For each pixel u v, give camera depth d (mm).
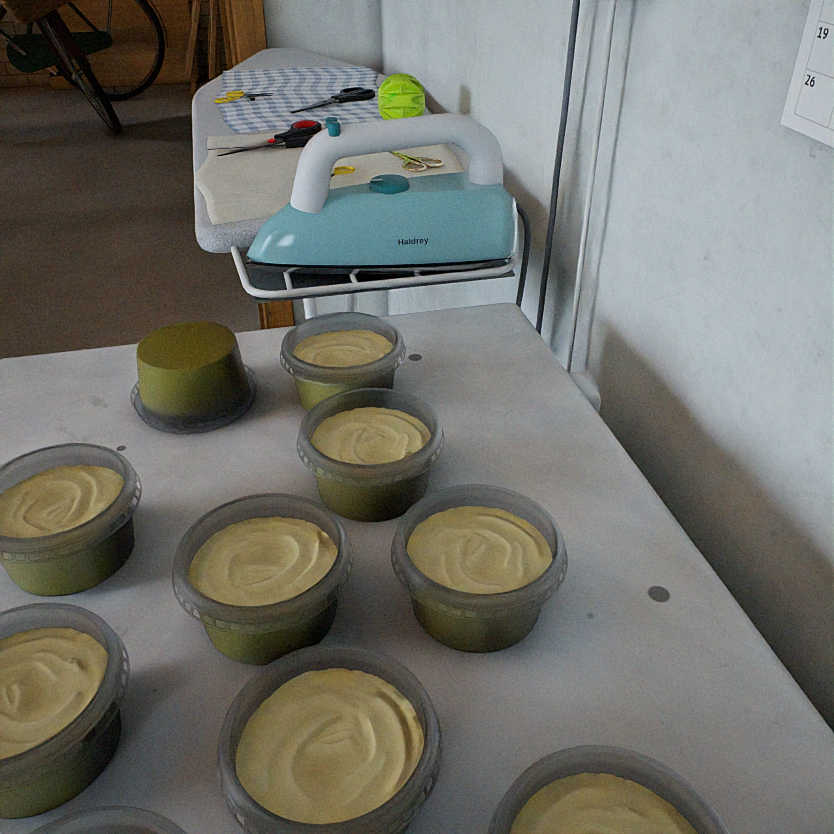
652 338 760
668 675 439
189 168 3770
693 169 656
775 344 583
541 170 973
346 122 1231
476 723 415
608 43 721
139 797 382
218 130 1198
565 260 938
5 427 628
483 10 1100
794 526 589
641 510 550
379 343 658
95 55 4980
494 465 590
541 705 424
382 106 1174
